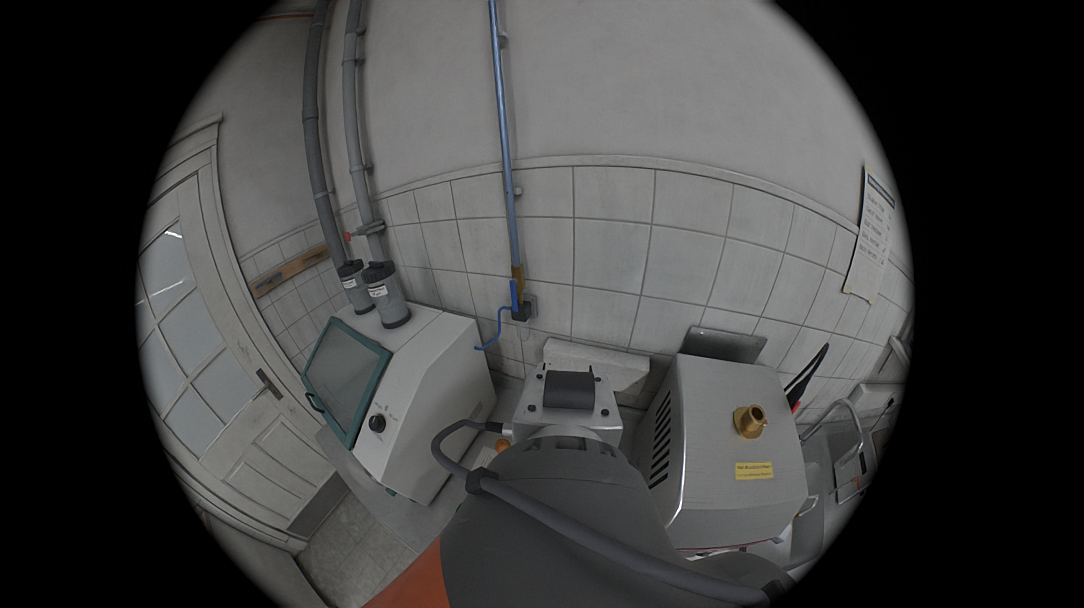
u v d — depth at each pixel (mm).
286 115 404
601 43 206
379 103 421
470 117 378
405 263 712
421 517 389
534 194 417
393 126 453
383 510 384
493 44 234
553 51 245
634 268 408
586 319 518
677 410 302
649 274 399
